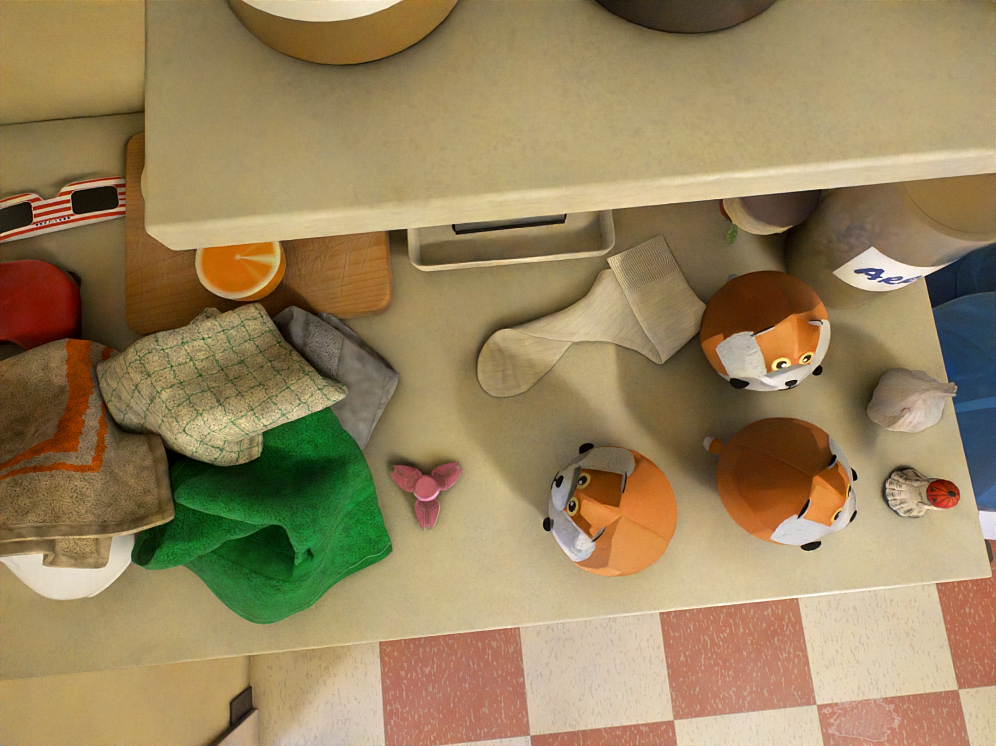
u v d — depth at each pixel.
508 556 0.545
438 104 0.226
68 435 0.487
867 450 0.561
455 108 0.226
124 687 0.922
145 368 0.489
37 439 0.490
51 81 0.570
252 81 0.228
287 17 0.201
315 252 0.574
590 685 1.337
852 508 0.475
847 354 0.576
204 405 0.484
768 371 0.496
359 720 1.326
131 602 0.540
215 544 0.481
